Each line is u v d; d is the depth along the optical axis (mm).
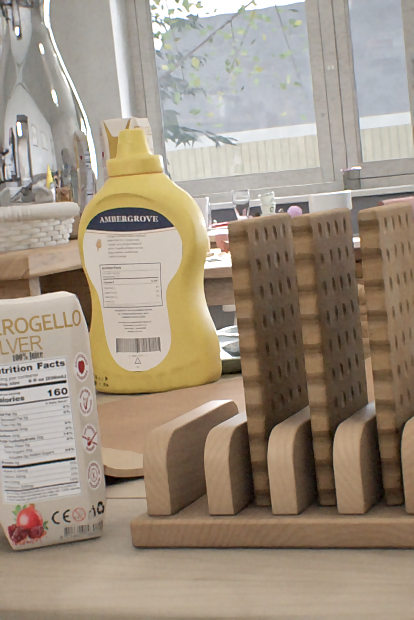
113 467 708
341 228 589
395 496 549
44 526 586
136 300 997
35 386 579
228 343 1226
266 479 568
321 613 465
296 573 513
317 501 571
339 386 572
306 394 618
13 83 1262
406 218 583
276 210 6123
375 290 542
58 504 585
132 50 6463
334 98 6117
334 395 565
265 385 569
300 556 535
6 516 585
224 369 1057
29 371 578
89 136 1292
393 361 548
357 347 600
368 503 546
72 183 1265
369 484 549
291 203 6093
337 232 583
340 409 571
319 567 518
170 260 987
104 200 997
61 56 6439
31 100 1256
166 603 492
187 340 991
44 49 1273
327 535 541
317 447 558
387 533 532
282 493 552
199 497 600
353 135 6108
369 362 879
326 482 559
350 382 587
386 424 547
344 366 580
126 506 650
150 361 996
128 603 497
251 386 565
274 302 586
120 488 691
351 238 602
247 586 503
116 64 6337
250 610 475
